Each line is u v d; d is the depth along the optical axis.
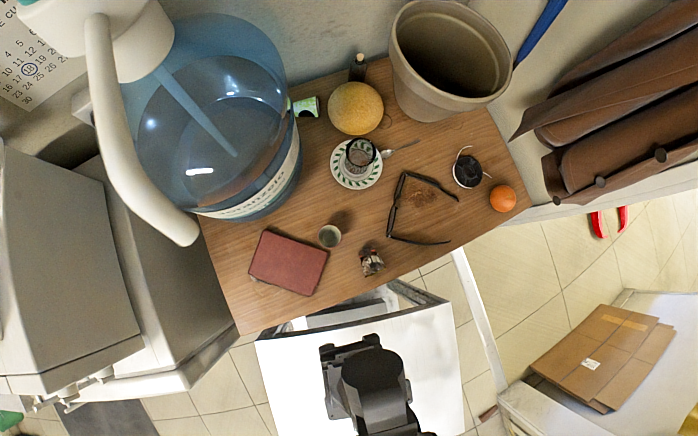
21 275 0.229
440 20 0.528
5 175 0.246
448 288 1.256
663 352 0.556
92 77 0.106
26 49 0.243
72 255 0.345
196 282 0.687
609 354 0.811
